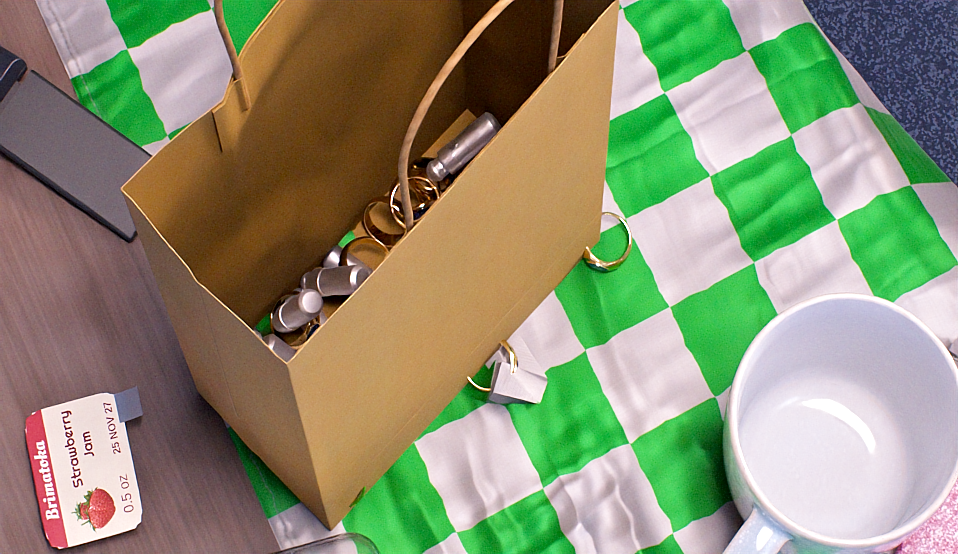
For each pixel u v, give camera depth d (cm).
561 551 106.2
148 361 108.6
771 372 104.4
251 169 92.2
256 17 112.7
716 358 108.4
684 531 106.4
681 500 106.8
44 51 112.4
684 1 112.7
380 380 93.4
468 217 86.7
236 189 91.7
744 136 111.0
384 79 99.0
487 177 84.9
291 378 82.2
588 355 108.4
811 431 106.7
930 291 108.9
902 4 142.7
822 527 105.6
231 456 107.5
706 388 108.0
